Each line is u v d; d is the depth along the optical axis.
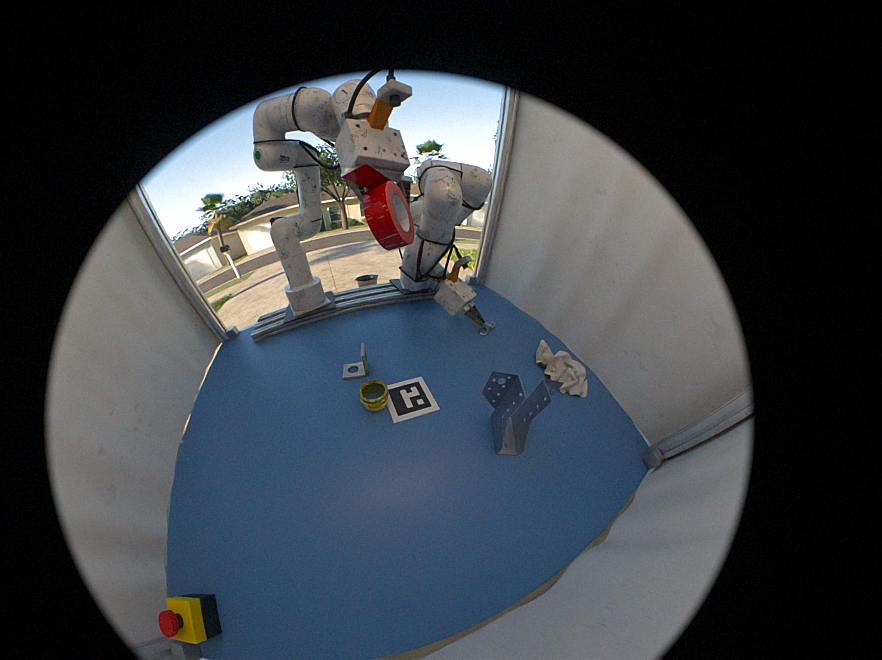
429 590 0.192
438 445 0.302
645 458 0.246
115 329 0.140
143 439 0.210
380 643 0.153
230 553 0.204
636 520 0.160
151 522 0.177
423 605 0.181
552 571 0.185
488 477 0.270
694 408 0.151
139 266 0.159
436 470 0.280
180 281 0.297
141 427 0.210
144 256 0.165
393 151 0.133
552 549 0.202
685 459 0.150
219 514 0.235
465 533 0.229
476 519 0.239
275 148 0.129
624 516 0.193
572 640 0.074
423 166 0.191
